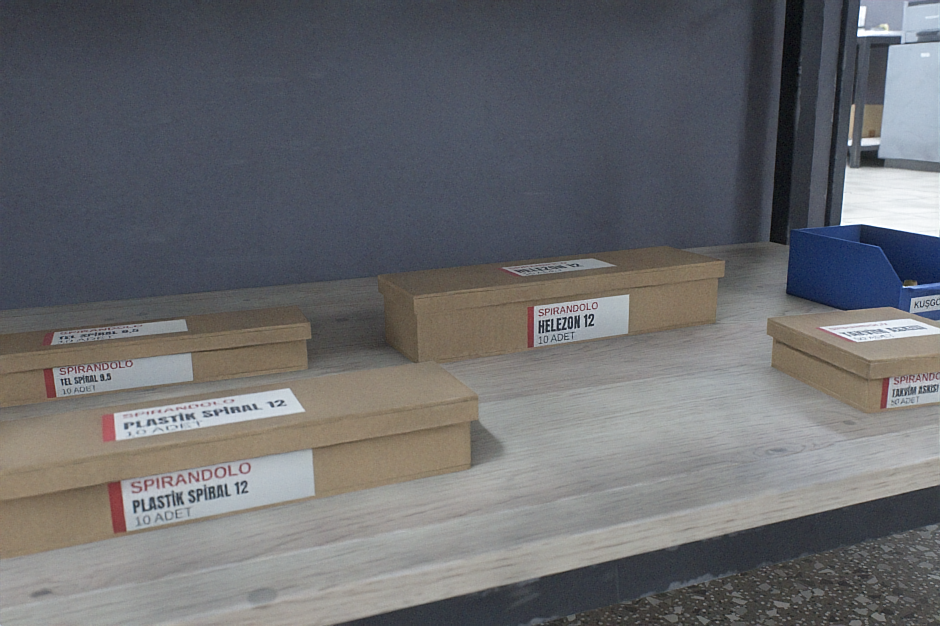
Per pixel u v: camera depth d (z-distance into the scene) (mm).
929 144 4843
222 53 1057
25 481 444
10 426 496
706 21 1291
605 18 1231
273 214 1122
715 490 518
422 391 544
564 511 495
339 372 748
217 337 719
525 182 1242
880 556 901
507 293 776
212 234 1100
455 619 457
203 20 1042
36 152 1008
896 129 5041
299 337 745
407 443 530
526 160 1235
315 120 1115
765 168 1389
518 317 790
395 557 449
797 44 1260
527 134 1226
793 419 627
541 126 1232
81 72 1007
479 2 1159
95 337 706
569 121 1246
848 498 539
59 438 477
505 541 463
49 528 457
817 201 1442
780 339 724
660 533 490
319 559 448
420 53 1146
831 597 830
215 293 1054
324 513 497
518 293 780
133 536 474
